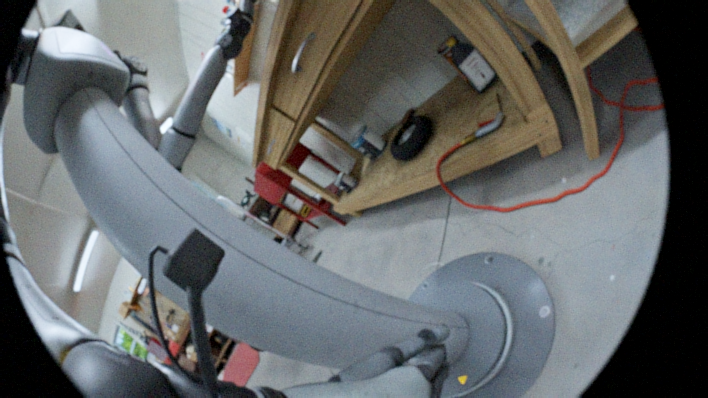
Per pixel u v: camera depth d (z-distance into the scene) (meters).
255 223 2.722
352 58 0.877
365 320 0.186
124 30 0.675
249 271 0.163
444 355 0.088
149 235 0.124
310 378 0.594
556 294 0.157
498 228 0.449
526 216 0.369
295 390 0.057
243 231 0.200
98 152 0.111
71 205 0.670
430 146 0.736
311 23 0.400
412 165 0.787
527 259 0.297
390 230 1.011
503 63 0.294
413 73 0.961
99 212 0.101
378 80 1.107
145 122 0.316
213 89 0.352
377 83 1.128
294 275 0.189
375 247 1.030
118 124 0.151
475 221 0.556
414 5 0.652
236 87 1.492
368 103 1.289
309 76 0.550
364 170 1.312
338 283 0.219
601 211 0.121
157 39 1.122
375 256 0.974
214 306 0.131
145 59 1.136
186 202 0.170
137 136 0.177
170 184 0.169
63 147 0.077
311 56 0.487
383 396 0.052
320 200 1.826
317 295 0.184
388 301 0.235
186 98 0.320
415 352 0.090
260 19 1.026
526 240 0.331
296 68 0.524
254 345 0.143
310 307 0.169
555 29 0.113
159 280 0.119
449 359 0.200
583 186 0.197
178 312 2.041
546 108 0.271
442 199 0.788
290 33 0.452
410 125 0.962
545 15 0.112
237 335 0.136
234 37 0.325
